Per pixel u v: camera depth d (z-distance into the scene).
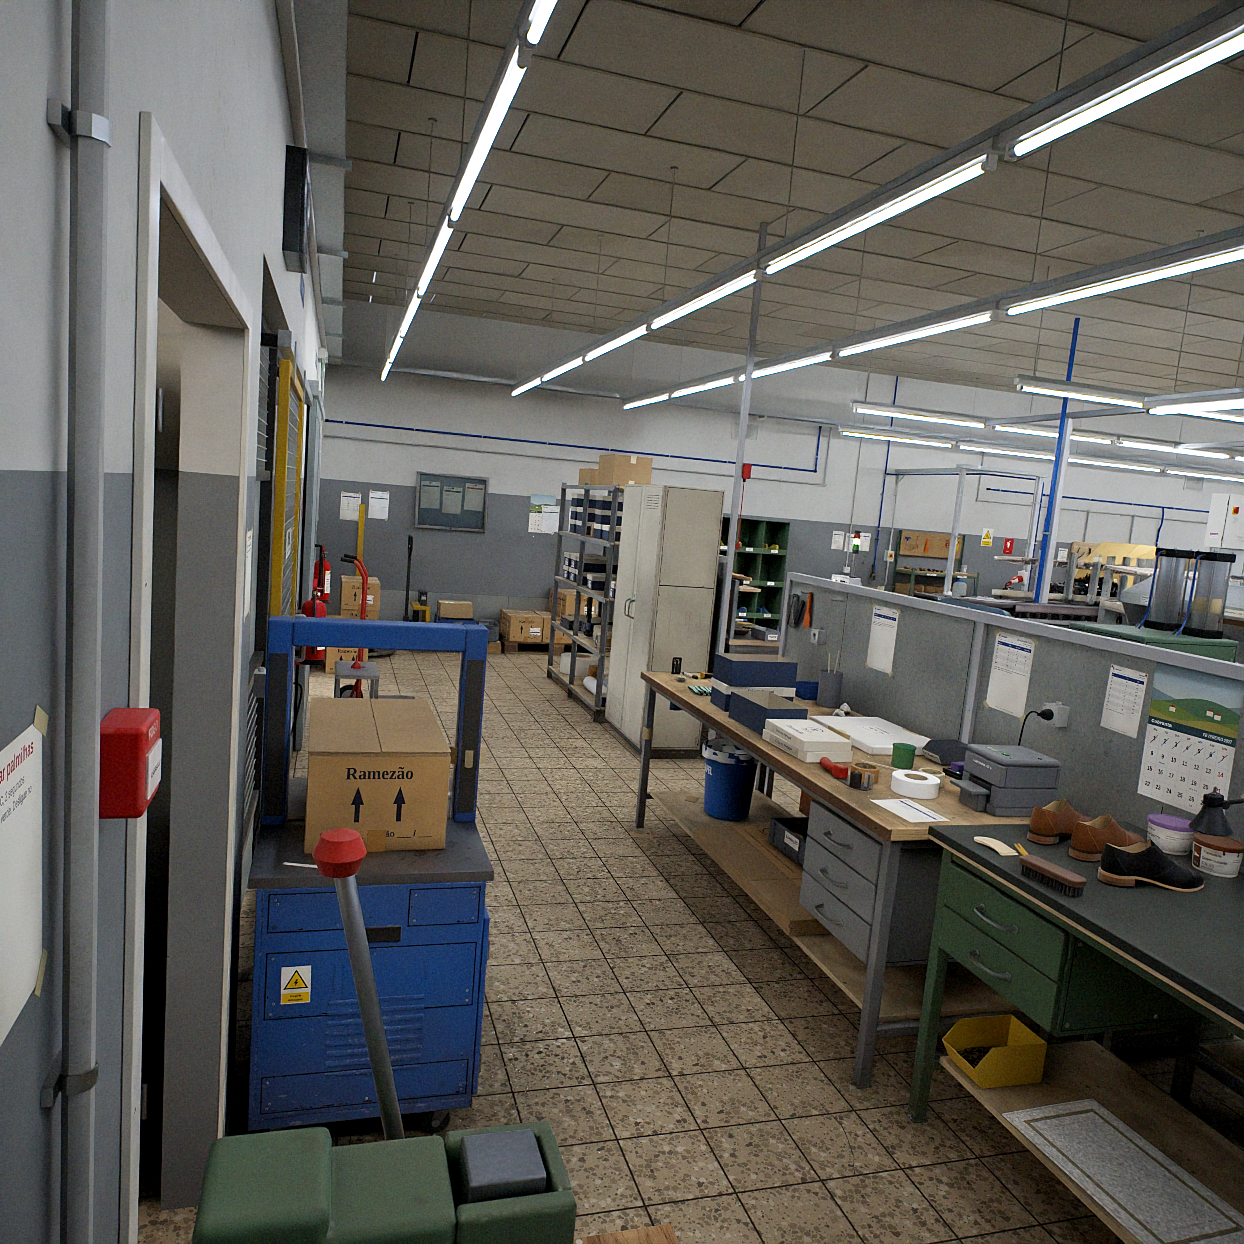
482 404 10.467
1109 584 8.268
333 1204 0.683
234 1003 2.521
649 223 6.330
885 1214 2.397
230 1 1.540
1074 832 2.535
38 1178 0.753
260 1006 2.303
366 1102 2.417
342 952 2.340
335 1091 2.389
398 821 2.483
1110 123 4.214
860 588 4.512
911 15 3.483
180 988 2.144
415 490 10.400
